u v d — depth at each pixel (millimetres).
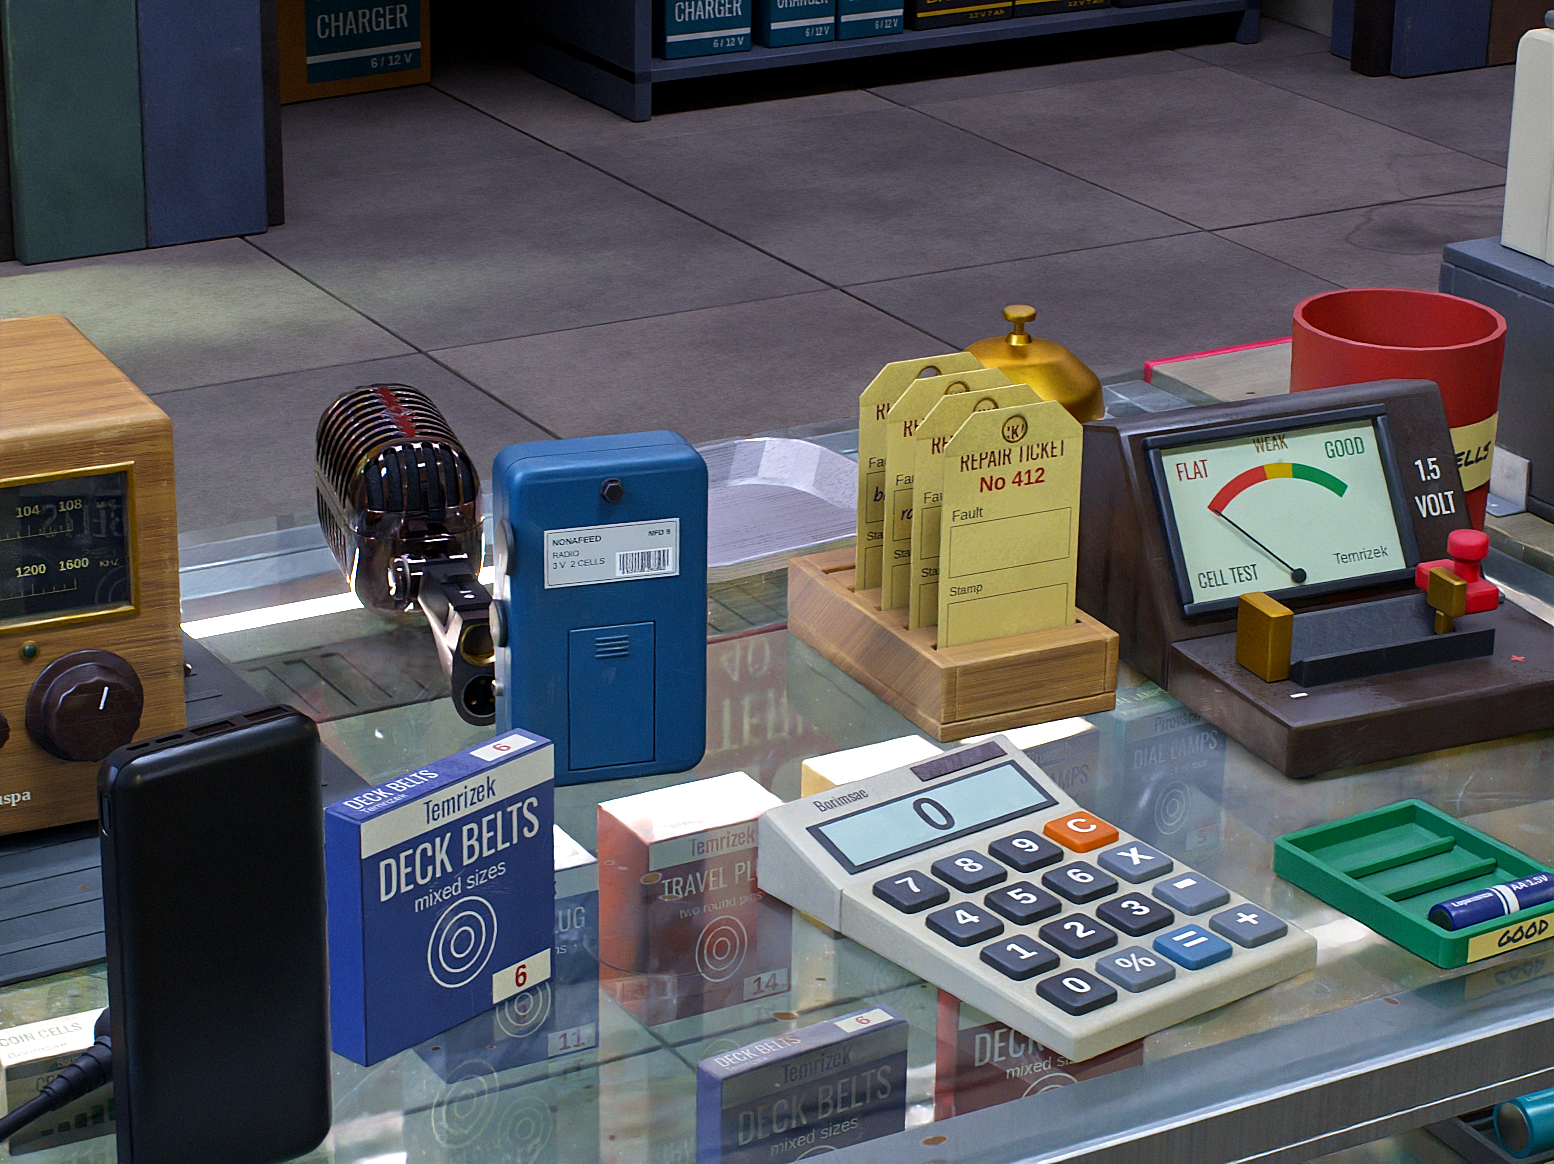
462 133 5935
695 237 5401
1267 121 6068
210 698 1458
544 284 5176
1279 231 5476
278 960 1109
